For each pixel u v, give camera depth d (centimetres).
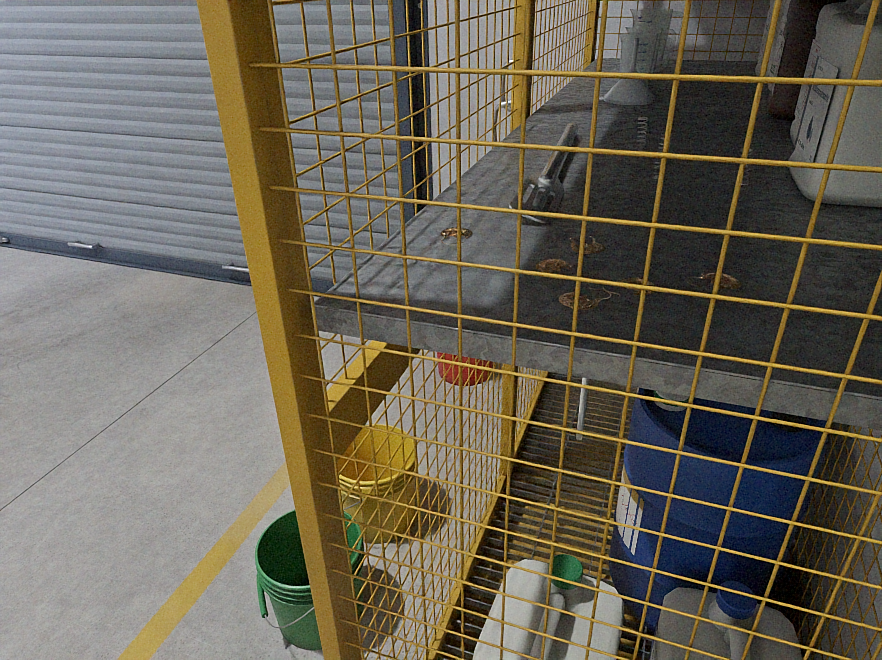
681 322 58.4
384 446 199.3
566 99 153.9
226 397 254.9
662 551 135.9
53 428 240.0
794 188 91.3
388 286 66.3
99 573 181.6
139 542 191.1
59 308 325.9
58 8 308.2
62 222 376.3
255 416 243.7
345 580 86.5
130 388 261.9
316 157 295.9
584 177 98.2
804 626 138.5
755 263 69.3
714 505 55.4
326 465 75.5
